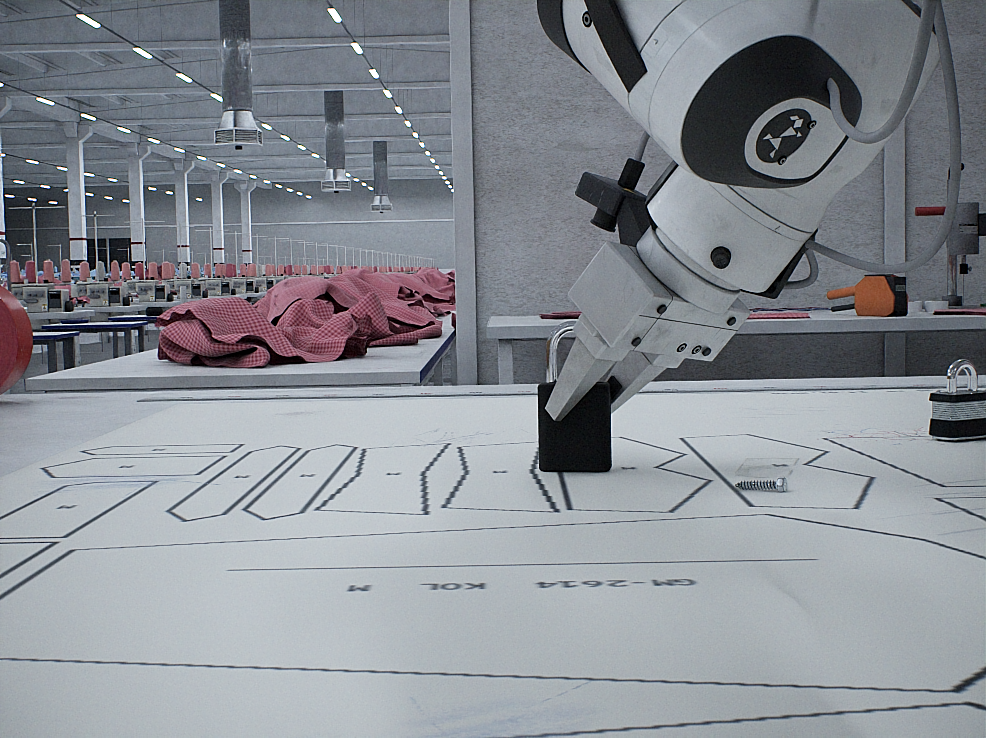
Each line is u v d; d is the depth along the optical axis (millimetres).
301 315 4101
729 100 711
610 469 925
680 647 491
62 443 1136
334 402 1442
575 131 4290
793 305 4317
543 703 431
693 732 402
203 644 508
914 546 656
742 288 836
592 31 768
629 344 851
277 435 1159
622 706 427
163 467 980
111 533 732
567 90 4282
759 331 3515
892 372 4315
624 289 841
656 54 732
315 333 3889
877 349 4323
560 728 408
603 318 849
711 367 4332
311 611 554
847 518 731
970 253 3969
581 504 791
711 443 1049
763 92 710
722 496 808
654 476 890
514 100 4286
